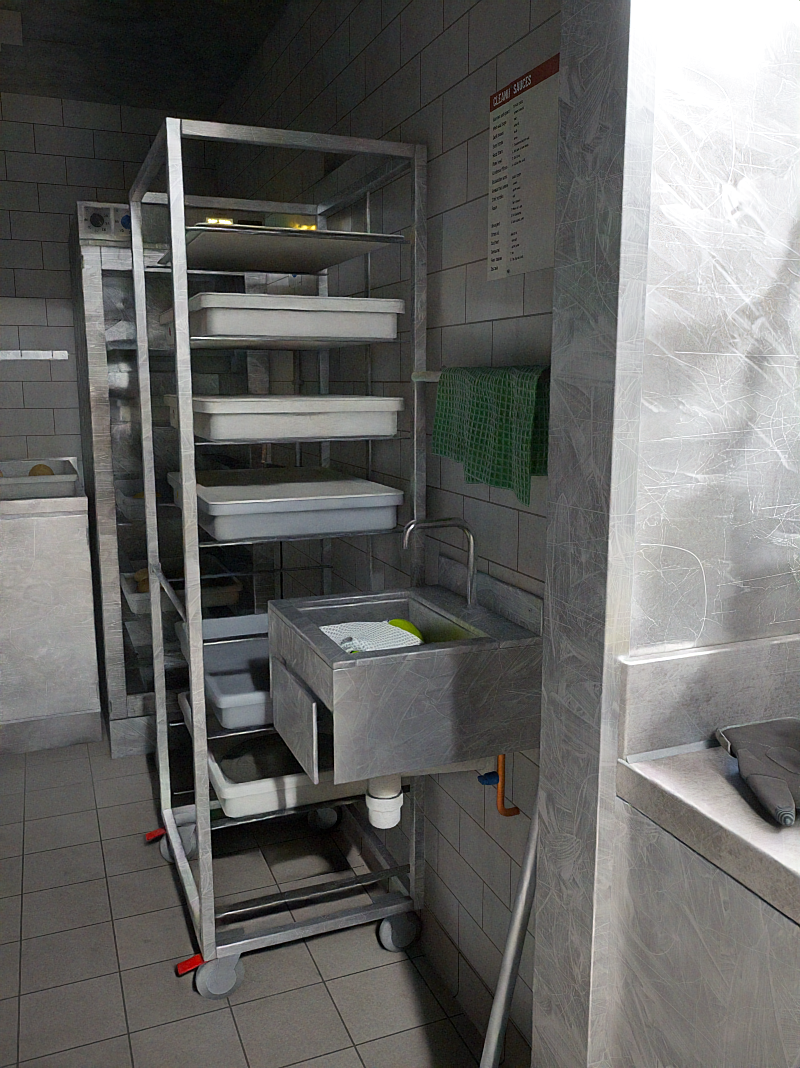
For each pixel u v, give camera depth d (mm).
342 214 2195
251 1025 1760
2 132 3263
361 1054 1685
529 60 1354
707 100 791
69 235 3263
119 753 3004
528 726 1436
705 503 864
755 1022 714
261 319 1642
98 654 3389
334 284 2289
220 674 2056
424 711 1357
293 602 1634
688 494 855
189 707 2191
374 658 1310
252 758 2044
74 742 3110
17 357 3399
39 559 2899
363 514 1783
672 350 820
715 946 752
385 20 1861
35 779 2845
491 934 1686
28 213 3338
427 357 1779
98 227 2713
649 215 780
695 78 782
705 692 882
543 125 1325
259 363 2965
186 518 1608
